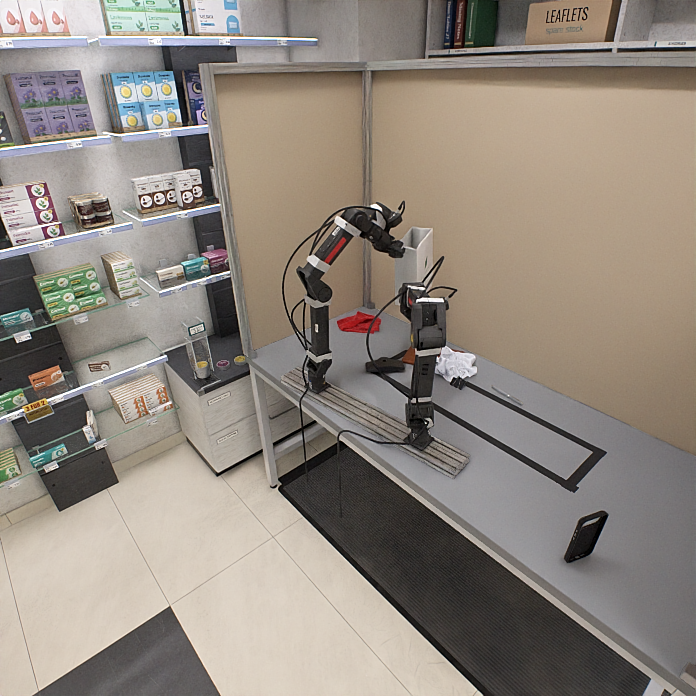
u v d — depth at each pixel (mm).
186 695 1532
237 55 2010
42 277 1721
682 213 1166
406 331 2068
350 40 1851
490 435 1467
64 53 1608
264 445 2173
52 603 1816
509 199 1528
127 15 1511
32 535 2100
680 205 1163
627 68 1139
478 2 1847
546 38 1677
